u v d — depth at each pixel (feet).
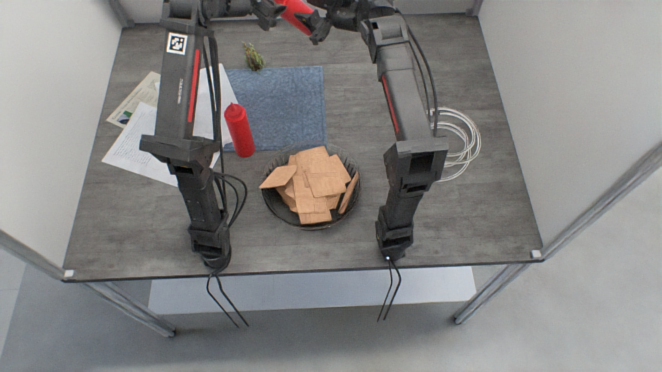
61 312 6.013
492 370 5.654
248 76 4.614
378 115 4.390
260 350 5.776
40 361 5.720
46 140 3.522
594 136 2.980
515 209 3.903
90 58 4.252
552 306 6.032
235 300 5.327
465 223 3.841
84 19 4.170
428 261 3.681
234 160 4.149
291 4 3.173
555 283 6.181
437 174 2.620
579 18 3.098
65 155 3.774
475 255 3.705
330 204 3.817
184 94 2.487
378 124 4.339
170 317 5.977
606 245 6.442
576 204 3.224
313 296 5.347
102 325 5.931
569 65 3.244
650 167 2.448
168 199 3.959
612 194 2.714
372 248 3.736
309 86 4.549
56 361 5.720
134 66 4.702
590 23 2.975
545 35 3.568
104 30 4.554
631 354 5.740
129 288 6.165
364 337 5.848
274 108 4.417
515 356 5.732
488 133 4.285
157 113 2.506
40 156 3.439
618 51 2.709
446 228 3.820
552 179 3.548
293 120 4.347
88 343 5.823
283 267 3.661
